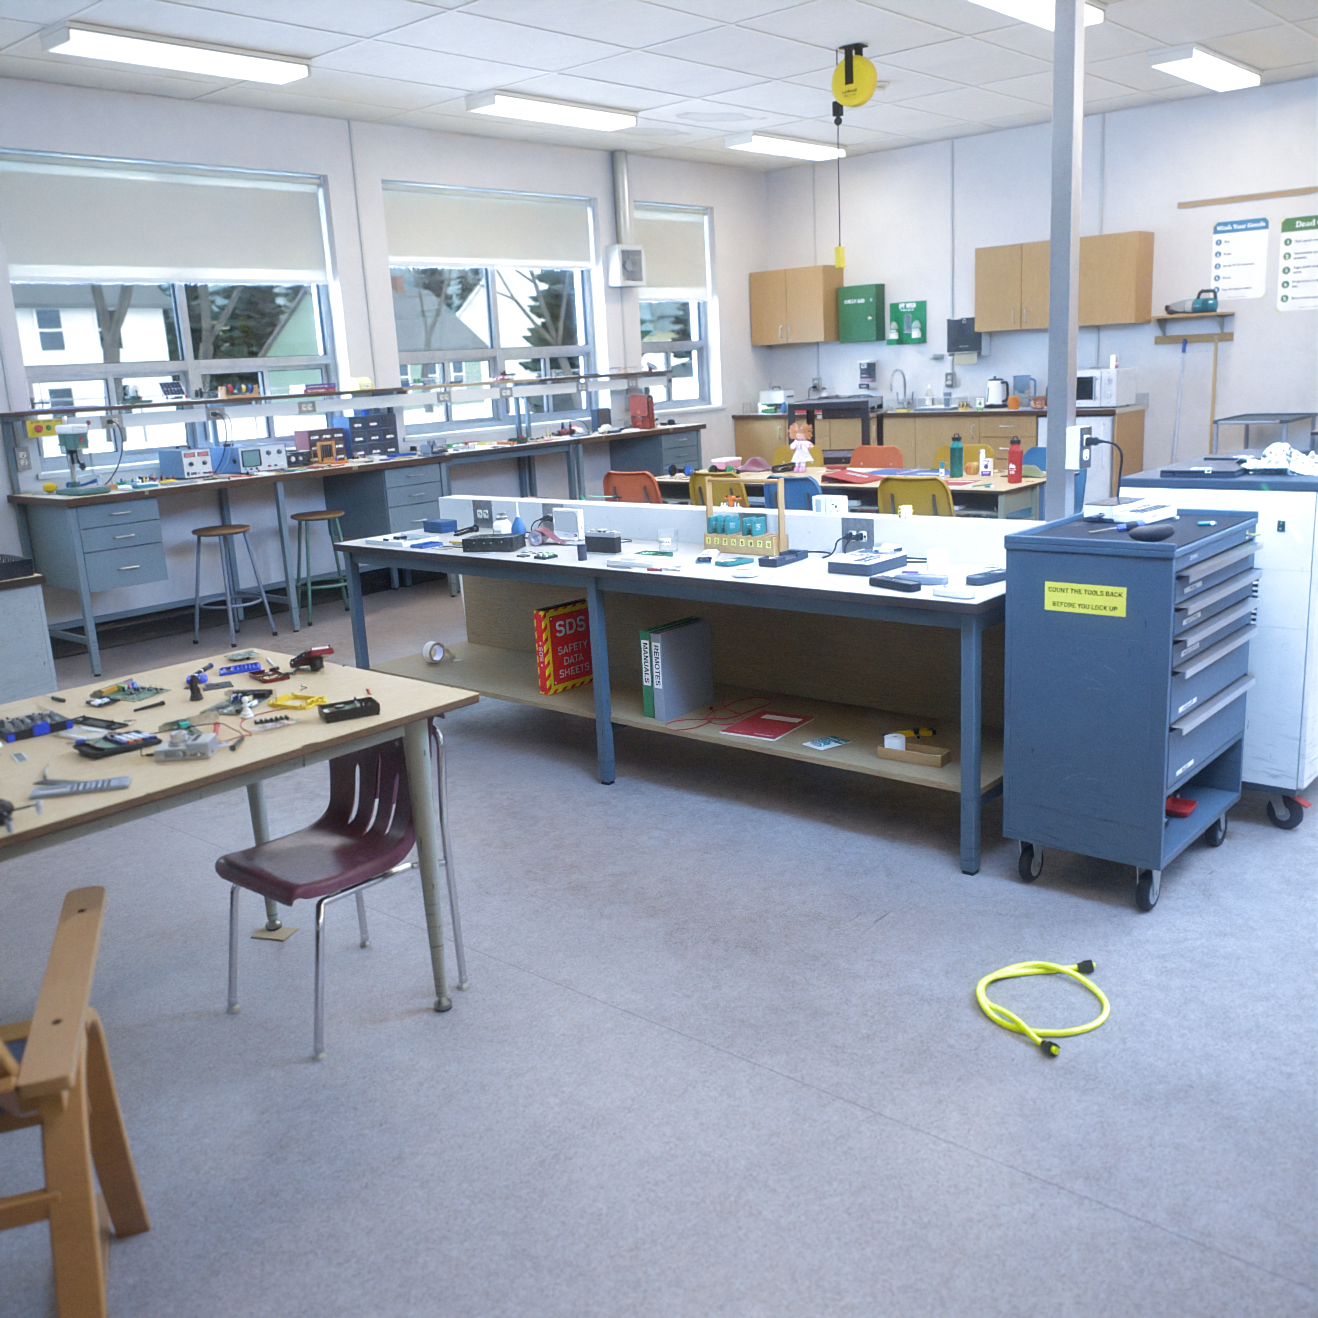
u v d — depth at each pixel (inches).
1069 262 134.02
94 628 246.58
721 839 147.16
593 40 242.92
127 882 144.00
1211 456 152.75
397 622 286.22
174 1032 110.00
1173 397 356.72
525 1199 85.40
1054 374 137.63
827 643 166.24
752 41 250.93
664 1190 85.55
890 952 117.44
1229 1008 104.57
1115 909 123.72
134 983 119.46
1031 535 124.92
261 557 301.33
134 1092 100.97
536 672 192.60
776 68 275.88
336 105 288.69
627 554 168.90
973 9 235.68
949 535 149.30
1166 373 356.62
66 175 261.29
